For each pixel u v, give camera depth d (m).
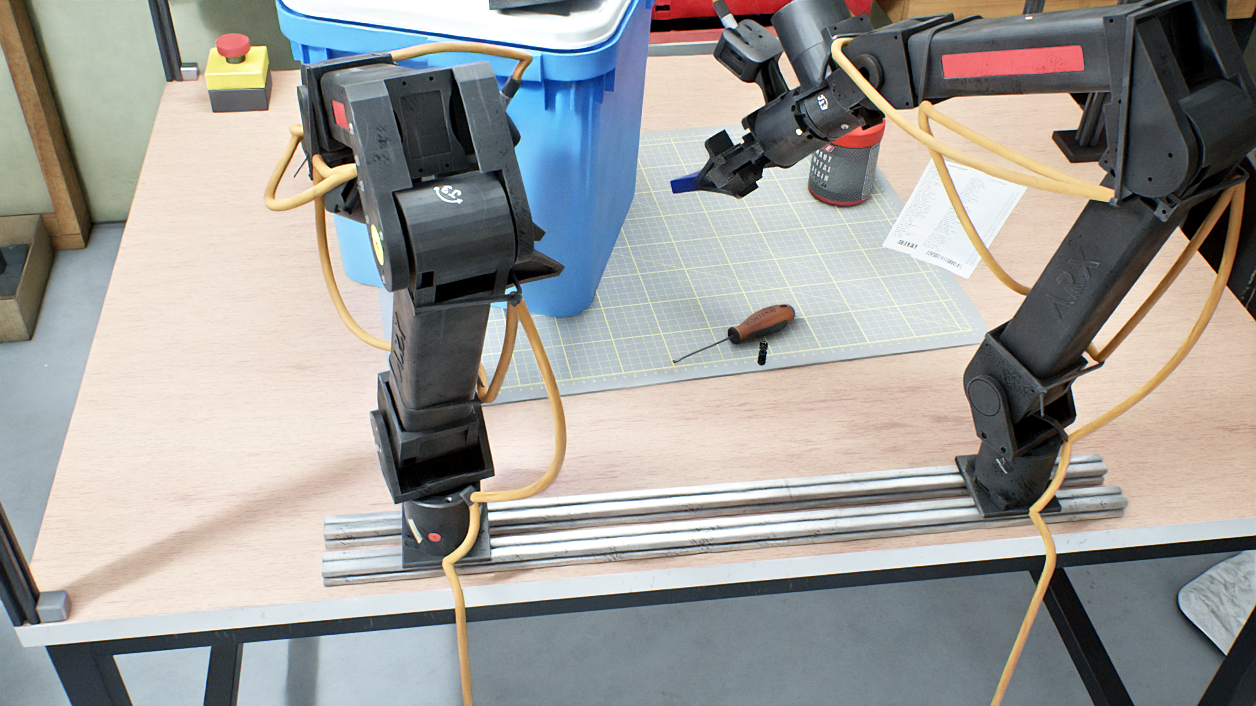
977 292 1.307
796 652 1.862
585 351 1.211
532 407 1.153
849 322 1.258
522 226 0.708
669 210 1.400
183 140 1.485
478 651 1.846
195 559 1.005
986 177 1.477
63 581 0.984
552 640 1.865
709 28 1.999
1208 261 2.377
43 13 2.333
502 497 0.914
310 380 1.171
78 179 2.567
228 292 1.268
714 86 1.626
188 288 1.271
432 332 0.773
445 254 0.694
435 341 0.785
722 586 1.054
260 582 0.989
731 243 1.356
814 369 1.206
